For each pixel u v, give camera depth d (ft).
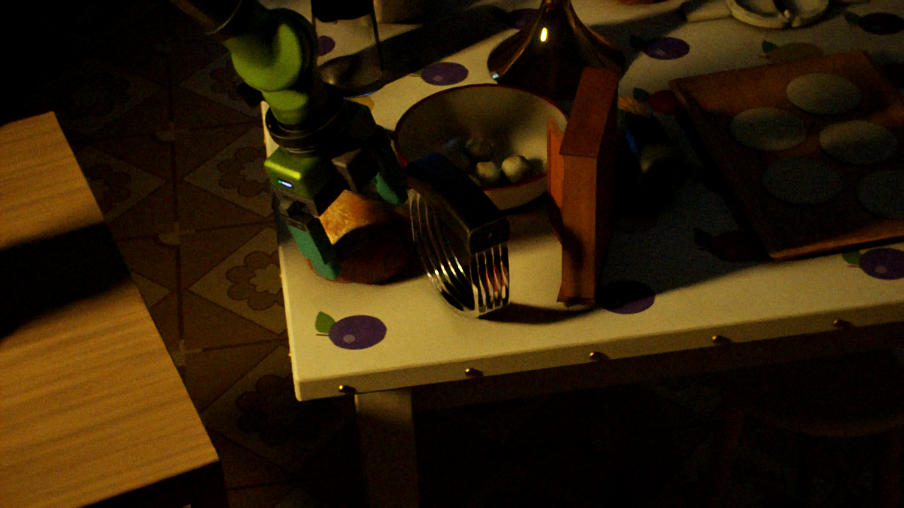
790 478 7.705
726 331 4.848
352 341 4.817
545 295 4.944
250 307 8.745
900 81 5.739
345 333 4.845
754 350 5.240
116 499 4.328
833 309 4.865
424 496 7.693
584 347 4.800
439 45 6.008
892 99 5.603
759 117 5.551
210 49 10.676
